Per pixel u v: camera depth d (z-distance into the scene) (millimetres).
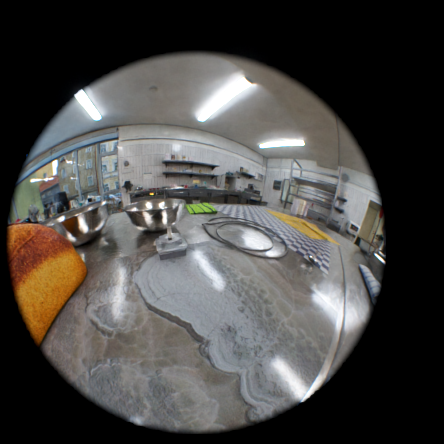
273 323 70
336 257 154
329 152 682
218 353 55
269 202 3890
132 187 2177
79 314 57
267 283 117
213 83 449
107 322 64
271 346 52
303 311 71
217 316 85
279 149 2057
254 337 63
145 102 743
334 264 130
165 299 99
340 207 1252
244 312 87
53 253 51
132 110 851
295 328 58
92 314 64
